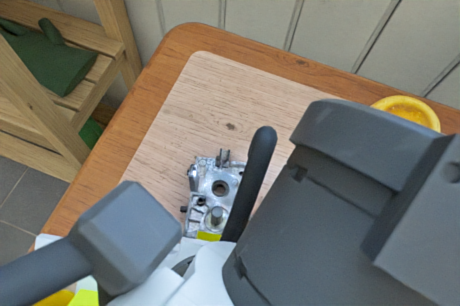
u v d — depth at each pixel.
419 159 0.055
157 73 0.377
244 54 0.396
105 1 0.574
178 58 0.387
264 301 0.066
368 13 0.460
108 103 1.037
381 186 0.060
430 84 0.530
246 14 0.539
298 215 0.068
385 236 0.050
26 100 0.471
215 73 0.381
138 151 0.337
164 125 0.350
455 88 0.515
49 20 0.659
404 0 0.427
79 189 0.318
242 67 0.387
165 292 0.058
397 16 0.449
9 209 1.015
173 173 0.329
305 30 0.524
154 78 0.374
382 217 0.057
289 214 0.070
